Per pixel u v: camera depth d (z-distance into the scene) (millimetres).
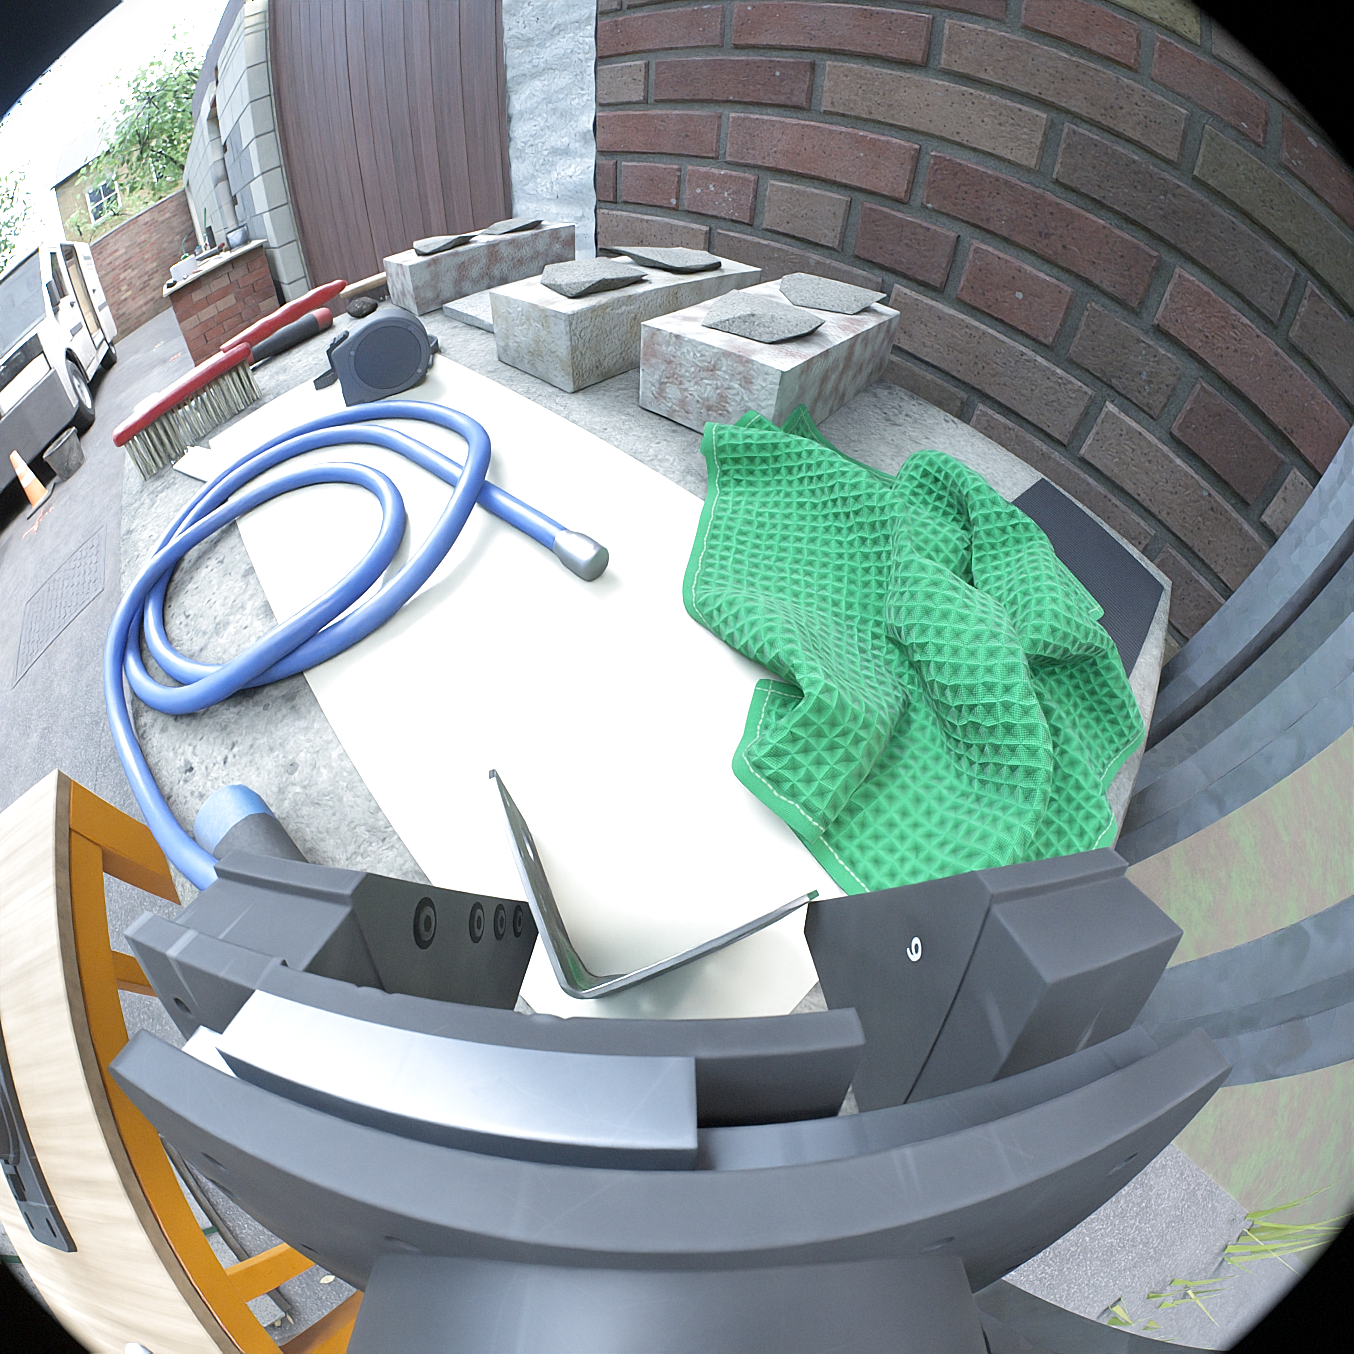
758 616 206
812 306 317
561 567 254
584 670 223
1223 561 282
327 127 895
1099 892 51
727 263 379
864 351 326
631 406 339
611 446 310
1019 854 144
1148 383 263
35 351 1202
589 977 133
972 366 385
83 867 191
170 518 289
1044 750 148
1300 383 135
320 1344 93
